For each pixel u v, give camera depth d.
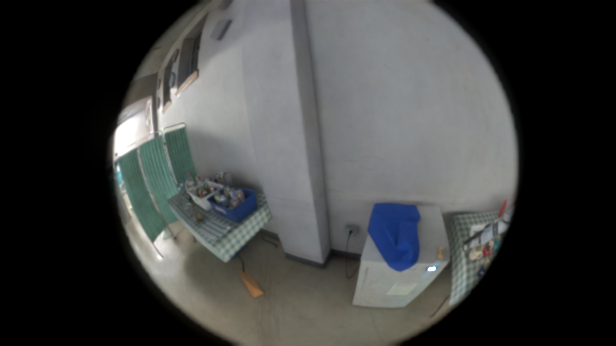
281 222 1.337
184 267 1.162
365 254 0.664
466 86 0.568
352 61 0.849
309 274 1.340
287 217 1.274
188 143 2.017
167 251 1.304
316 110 1.057
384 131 0.945
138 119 4.242
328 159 1.177
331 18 0.750
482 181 0.699
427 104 0.763
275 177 1.153
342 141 1.084
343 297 1.036
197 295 0.822
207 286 1.016
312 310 0.924
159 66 2.125
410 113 0.833
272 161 1.107
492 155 0.596
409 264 0.537
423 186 0.951
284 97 0.889
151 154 1.318
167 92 2.453
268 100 0.939
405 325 0.512
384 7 0.561
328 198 1.309
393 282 0.634
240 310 0.835
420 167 0.920
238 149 1.545
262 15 0.694
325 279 1.265
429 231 0.689
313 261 1.405
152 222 1.215
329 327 0.722
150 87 2.322
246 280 0.983
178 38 1.471
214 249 0.857
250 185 1.674
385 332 0.522
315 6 0.728
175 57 1.557
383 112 0.903
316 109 1.056
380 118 0.925
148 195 1.270
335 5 0.681
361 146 1.043
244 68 0.917
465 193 0.804
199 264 1.304
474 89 0.536
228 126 1.493
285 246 1.486
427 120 0.799
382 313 0.763
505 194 0.532
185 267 1.169
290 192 1.148
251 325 0.677
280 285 1.208
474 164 0.713
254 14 0.703
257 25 0.743
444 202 0.909
